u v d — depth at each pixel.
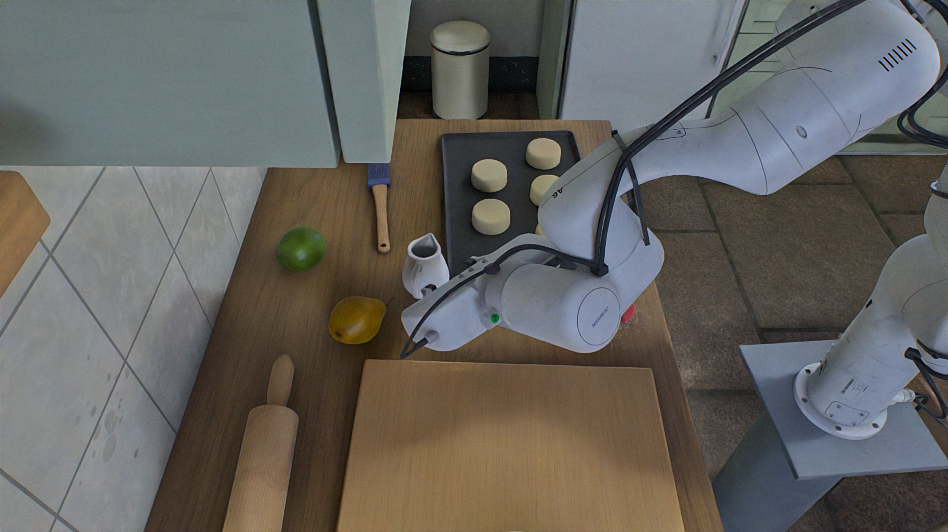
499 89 2.911
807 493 0.987
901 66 0.466
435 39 2.485
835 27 0.499
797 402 0.912
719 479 1.170
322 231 0.956
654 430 0.712
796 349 0.980
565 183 0.566
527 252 0.720
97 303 0.565
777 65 2.189
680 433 0.731
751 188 0.528
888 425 0.892
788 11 0.547
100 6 0.189
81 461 0.542
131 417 0.623
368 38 0.198
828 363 0.864
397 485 0.665
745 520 1.114
